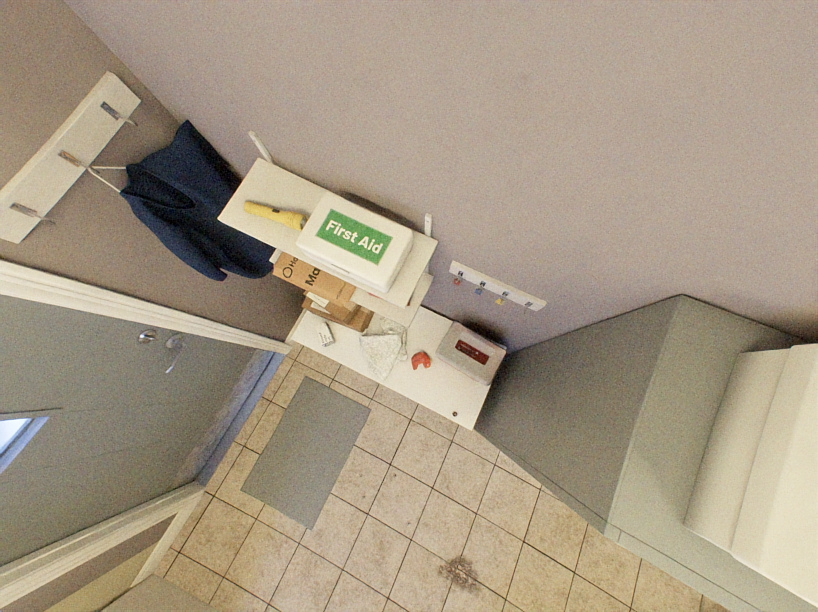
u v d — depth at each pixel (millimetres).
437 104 514
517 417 1241
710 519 547
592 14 343
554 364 1121
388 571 2146
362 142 688
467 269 1010
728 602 562
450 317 1730
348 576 2144
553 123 456
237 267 1403
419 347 1688
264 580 2148
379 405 2360
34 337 1055
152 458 1771
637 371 679
